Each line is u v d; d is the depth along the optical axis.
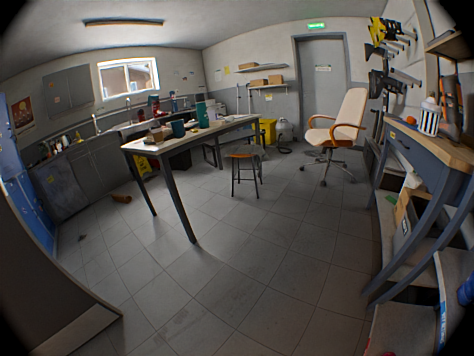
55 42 0.628
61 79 1.054
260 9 1.484
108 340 0.370
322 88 2.370
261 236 1.070
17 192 0.529
